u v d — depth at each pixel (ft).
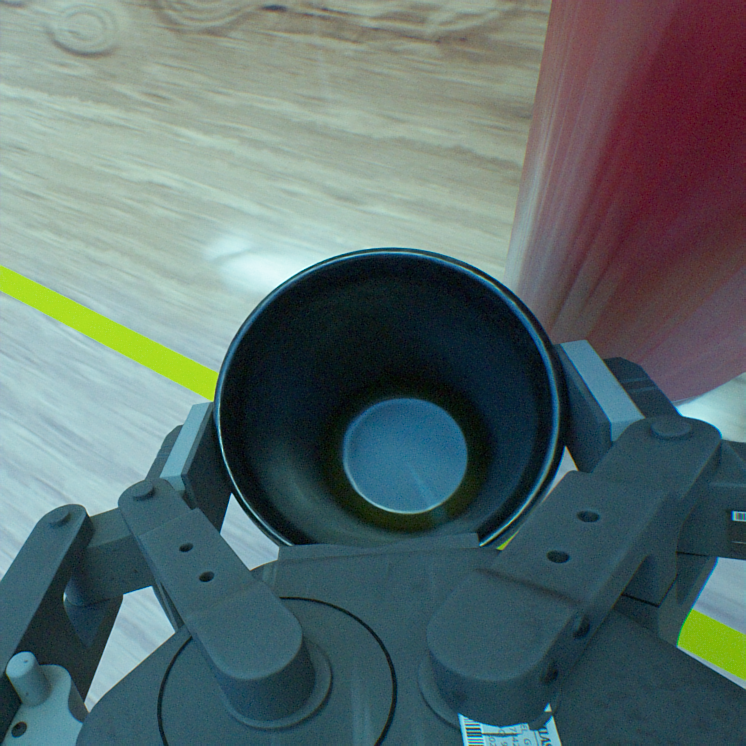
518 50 0.816
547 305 0.551
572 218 0.410
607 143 0.325
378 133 0.873
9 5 1.228
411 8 0.887
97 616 0.450
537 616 0.237
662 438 0.331
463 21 0.853
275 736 0.259
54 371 1.023
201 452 0.498
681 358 0.499
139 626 0.883
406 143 0.854
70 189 1.080
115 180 1.044
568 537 0.275
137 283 0.989
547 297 0.539
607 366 0.437
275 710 0.260
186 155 0.996
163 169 1.009
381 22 0.902
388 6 0.902
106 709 0.298
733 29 0.224
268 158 0.936
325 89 0.918
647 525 0.270
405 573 0.313
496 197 0.794
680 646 0.641
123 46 1.090
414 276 0.501
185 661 0.308
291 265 0.889
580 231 0.412
